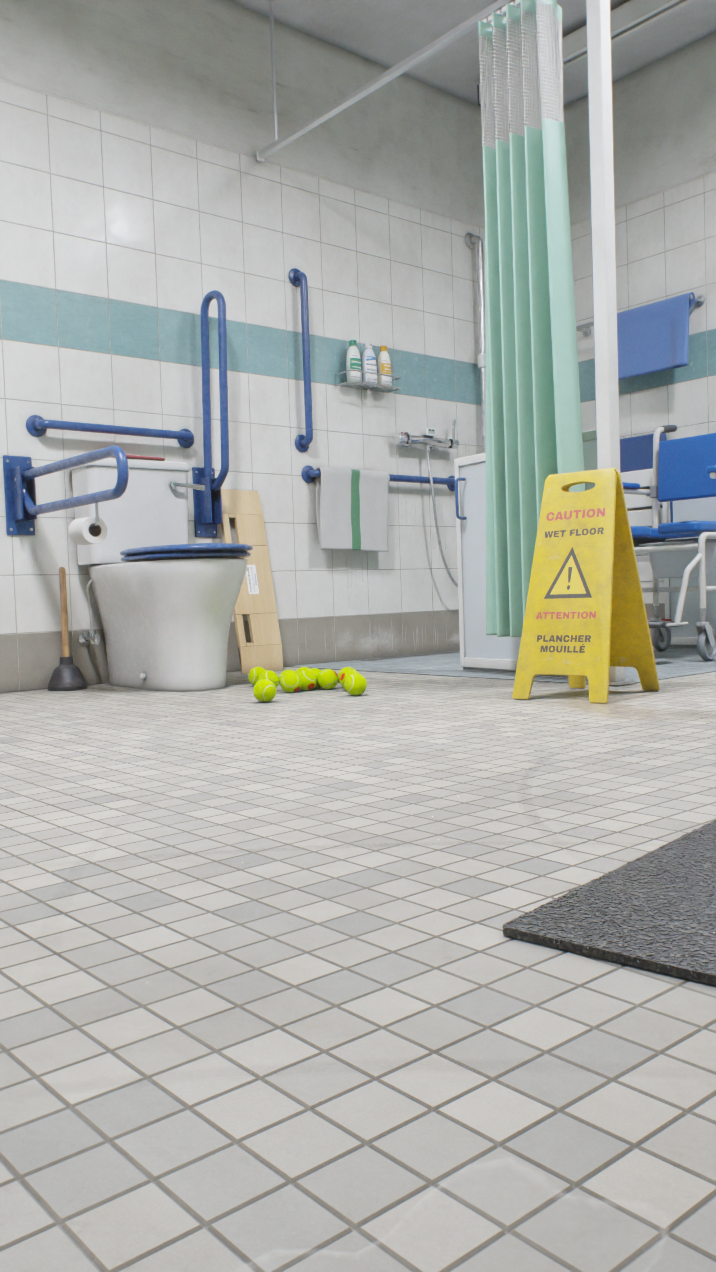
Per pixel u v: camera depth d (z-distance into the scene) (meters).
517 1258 0.456
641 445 4.705
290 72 4.218
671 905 0.918
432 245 4.765
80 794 1.590
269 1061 0.657
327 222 4.351
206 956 0.853
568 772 1.633
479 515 3.557
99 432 3.609
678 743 1.887
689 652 4.226
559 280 2.940
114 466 3.498
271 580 4.077
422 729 2.195
